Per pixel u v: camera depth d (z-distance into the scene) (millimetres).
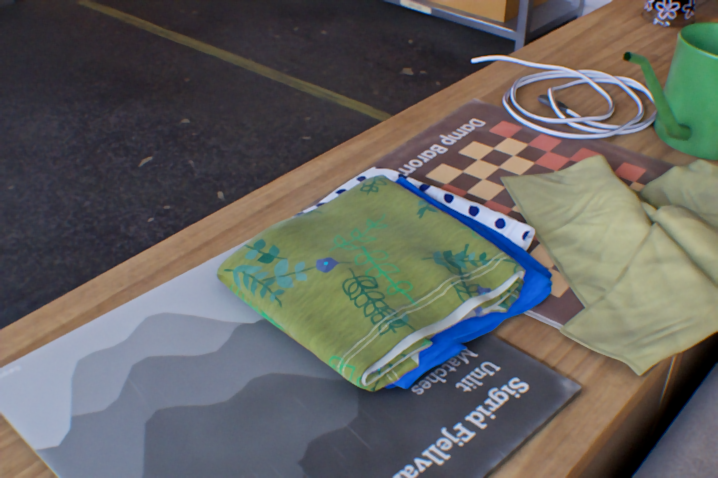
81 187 2372
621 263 756
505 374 654
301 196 863
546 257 779
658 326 690
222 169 2465
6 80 2936
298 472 573
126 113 2741
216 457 582
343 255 716
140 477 566
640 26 1272
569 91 1077
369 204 778
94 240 2167
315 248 724
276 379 645
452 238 741
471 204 808
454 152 933
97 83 2922
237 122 2702
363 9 3542
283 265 711
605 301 724
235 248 780
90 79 2948
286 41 3246
